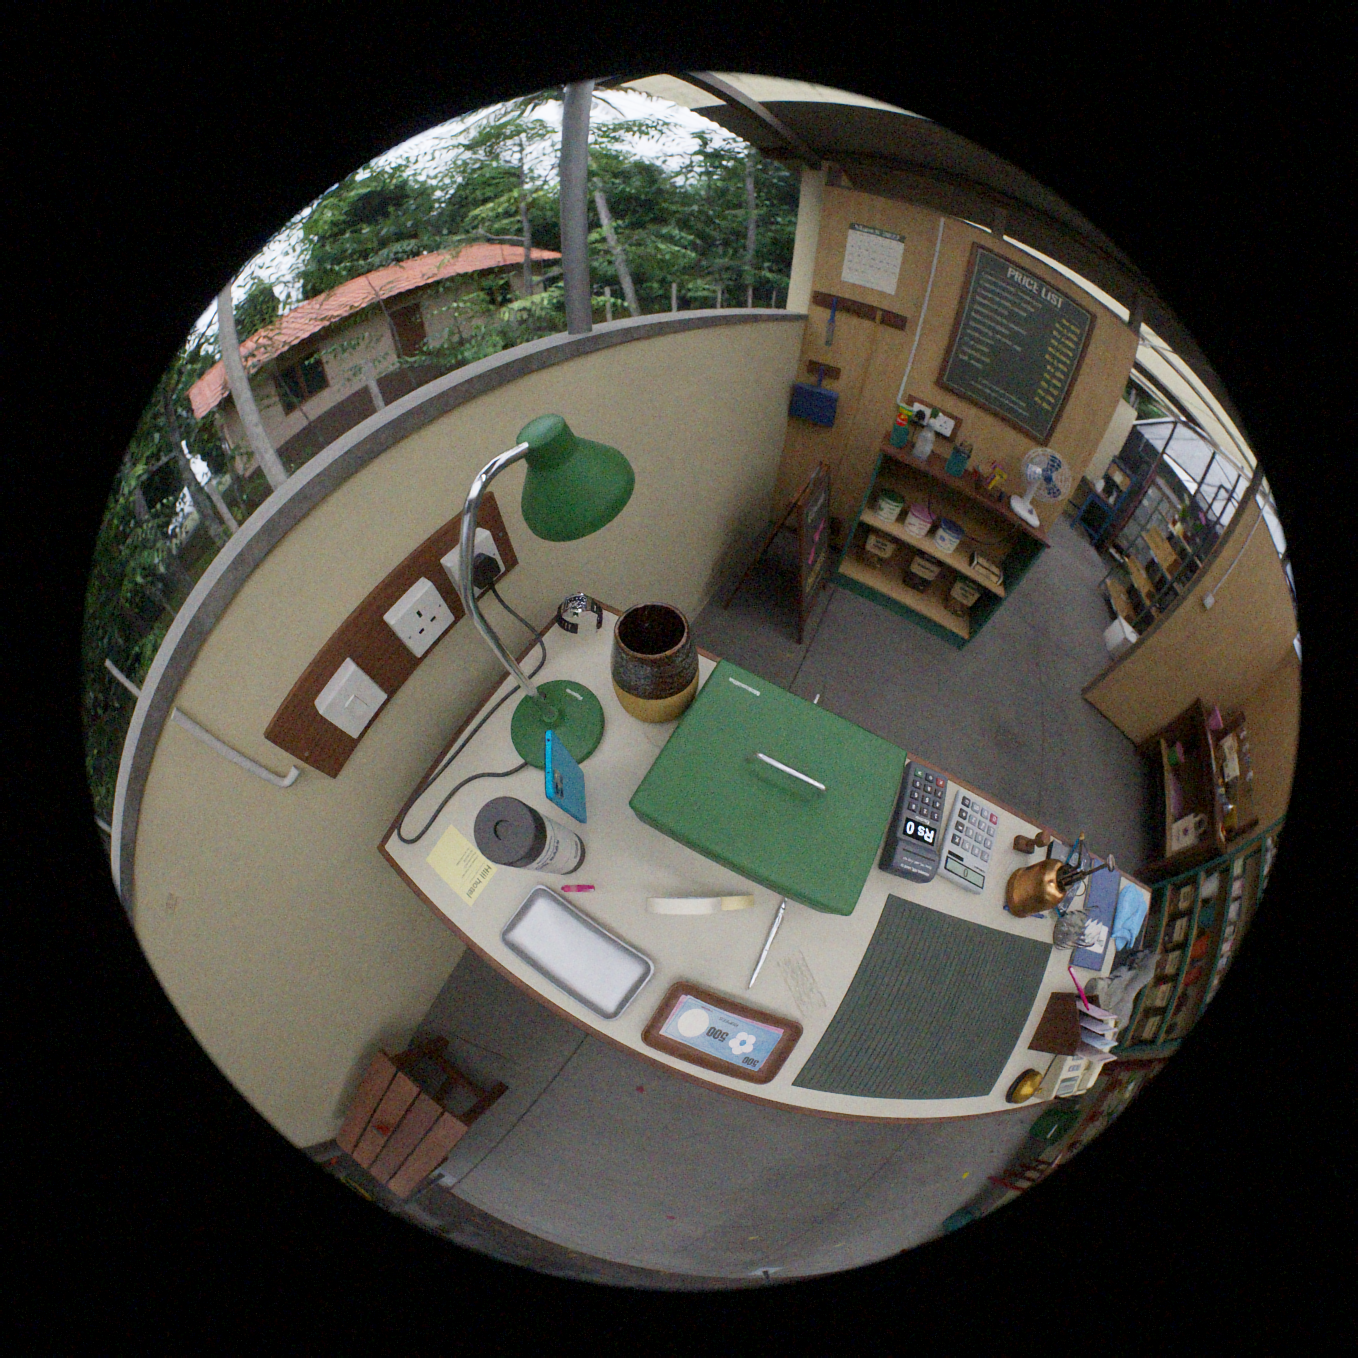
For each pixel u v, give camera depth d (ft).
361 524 1.078
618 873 1.499
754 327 2.853
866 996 1.185
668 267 28.453
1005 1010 0.989
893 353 3.557
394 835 1.468
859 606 6.319
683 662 1.534
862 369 4.034
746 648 5.741
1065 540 9.343
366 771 1.572
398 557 1.338
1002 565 4.956
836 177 1.266
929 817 1.543
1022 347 2.202
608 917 1.396
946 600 5.821
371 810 1.665
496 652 1.188
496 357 1.349
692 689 1.724
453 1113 1.286
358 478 0.956
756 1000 1.216
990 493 3.692
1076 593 7.552
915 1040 1.015
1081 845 1.010
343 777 1.415
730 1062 1.042
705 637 5.818
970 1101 0.677
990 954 1.199
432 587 1.466
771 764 1.378
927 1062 0.922
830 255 2.626
